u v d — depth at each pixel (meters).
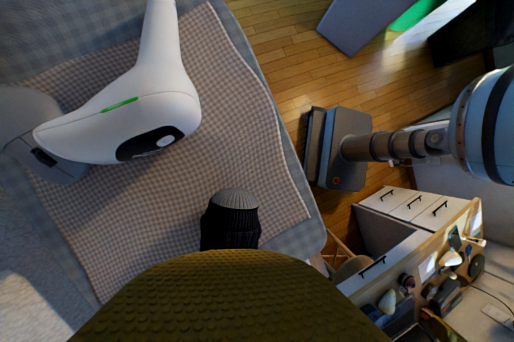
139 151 0.132
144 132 0.120
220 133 0.189
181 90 0.122
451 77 1.489
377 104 1.329
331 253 1.376
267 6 1.091
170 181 0.184
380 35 1.281
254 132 0.197
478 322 0.664
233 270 0.084
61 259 0.167
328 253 1.370
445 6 1.401
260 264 0.092
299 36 1.156
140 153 0.135
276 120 0.200
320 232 0.227
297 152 1.236
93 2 0.149
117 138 0.115
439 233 0.682
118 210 0.176
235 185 0.199
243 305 0.058
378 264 0.713
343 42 1.133
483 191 0.908
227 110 0.189
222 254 0.103
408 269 0.655
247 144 0.197
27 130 0.121
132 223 0.180
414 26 1.345
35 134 0.101
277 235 0.215
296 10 1.132
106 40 0.156
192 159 0.187
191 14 0.170
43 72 0.147
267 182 0.206
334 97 1.251
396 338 0.669
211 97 0.184
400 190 1.187
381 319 0.639
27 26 0.141
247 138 0.196
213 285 0.070
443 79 1.466
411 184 1.462
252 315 0.053
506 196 0.806
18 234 0.181
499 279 0.763
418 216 0.860
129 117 0.109
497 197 0.846
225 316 0.052
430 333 0.655
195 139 0.185
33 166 0.128
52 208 0.160
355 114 1.033
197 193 0.191
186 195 0.189
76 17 0.148
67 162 0.140
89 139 0.110
